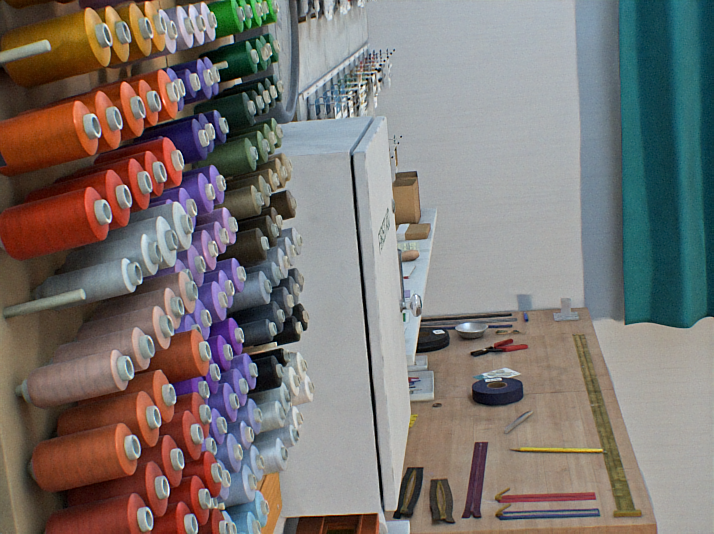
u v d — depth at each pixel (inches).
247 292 47.53
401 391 70.88
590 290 129.22
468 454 93.06
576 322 123.77
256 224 49.16
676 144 119.26
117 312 31.04
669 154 120.30
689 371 130.20
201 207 38.39
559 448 91.90
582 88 124.67
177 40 37.27
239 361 43.08
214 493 33.70
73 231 25.32
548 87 124.95
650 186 123.10
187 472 33.54
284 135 67.64
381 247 64.08
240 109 46.02
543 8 123.27
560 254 128.65
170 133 38.03
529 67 124.68
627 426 132.16
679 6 116.75
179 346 32.80
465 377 110.38
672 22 116.88
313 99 81.70
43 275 28.79
